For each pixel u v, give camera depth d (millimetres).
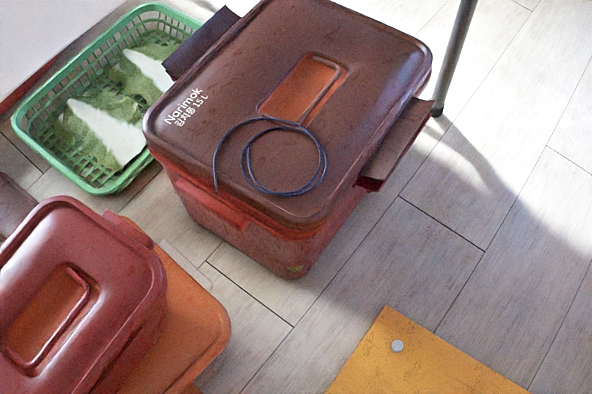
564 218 942
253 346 813
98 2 170
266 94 746
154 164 975
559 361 805
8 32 145
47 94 999
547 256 902
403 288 869
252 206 671
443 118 1049
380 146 711
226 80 756
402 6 1216
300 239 679
